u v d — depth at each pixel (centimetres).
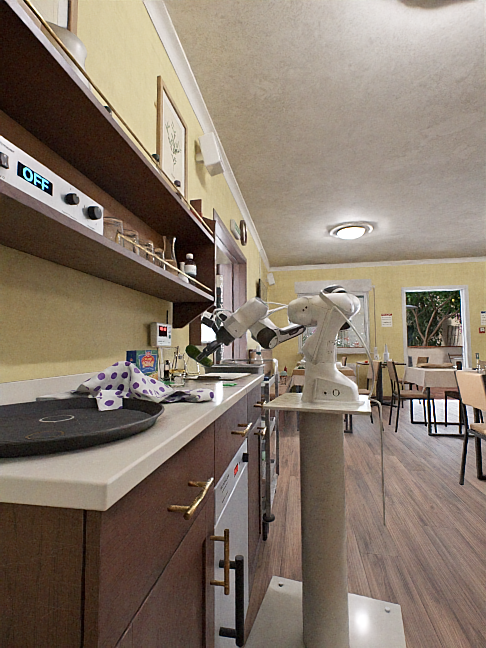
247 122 245.9
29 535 36.4
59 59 64.3
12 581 36.4
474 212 414.9
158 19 164.9
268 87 212.9
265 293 570.2
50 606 35.4
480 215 424.6
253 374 167.7
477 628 122.0
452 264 635.7
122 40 134.5
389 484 249.7
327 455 112.5
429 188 350.9
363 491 237.9
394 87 213.6
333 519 111.3
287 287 688.4
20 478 35.8
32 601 35.8
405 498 226.5
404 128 253.9
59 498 34.7
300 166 306.3
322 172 317.2
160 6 160.3
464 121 246.5
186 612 61.7
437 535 182.0
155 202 125.9
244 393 113.5
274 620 124.7
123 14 135.7
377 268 659.4
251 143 271.3
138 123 146.7
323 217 427.5
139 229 141.2
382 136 263.4
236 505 103.8
